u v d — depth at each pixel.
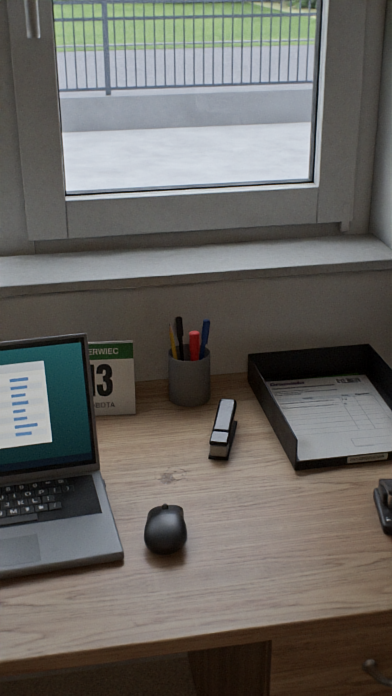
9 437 1.379
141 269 1.656
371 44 1.716
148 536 1.239
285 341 1.770
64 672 2.021
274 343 1.767
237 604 1.149
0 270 1.657
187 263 1.685
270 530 1.294
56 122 1.651
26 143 1.657
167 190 1.775
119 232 1.761
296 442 1.417
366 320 1.783
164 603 1.152
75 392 1.396
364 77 1.741
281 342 1.769
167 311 1.697
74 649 1.078
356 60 1.704
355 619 1.133
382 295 1.766
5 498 1.344
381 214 1.806
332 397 1.662
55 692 1.970
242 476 1.426
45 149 1.668
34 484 1.379
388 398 1.661
